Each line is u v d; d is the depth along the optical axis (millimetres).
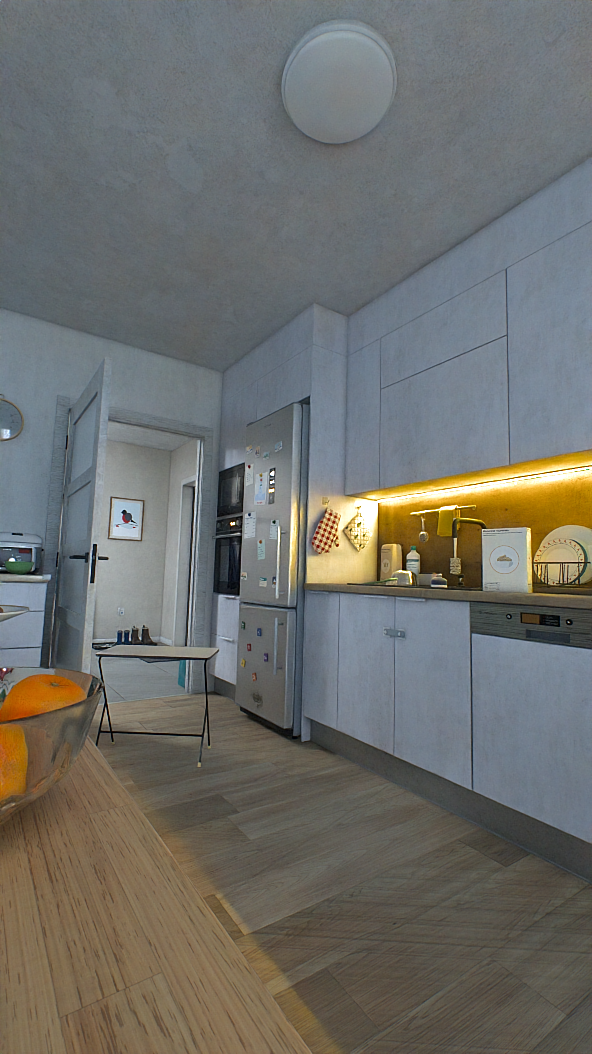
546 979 1124
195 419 3864
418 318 2592
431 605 2021
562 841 1568
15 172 2057
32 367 3215
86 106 1754
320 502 2881
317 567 2834
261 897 1379
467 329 2318
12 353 3153
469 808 1856
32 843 322
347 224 2300
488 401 2188
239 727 2907
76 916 256
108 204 2220
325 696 2552
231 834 1709
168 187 2112
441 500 2724
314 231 2354
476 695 1811
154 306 3062
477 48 1524
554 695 1574
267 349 3414
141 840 330
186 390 3837
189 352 3686
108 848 319
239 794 2021
